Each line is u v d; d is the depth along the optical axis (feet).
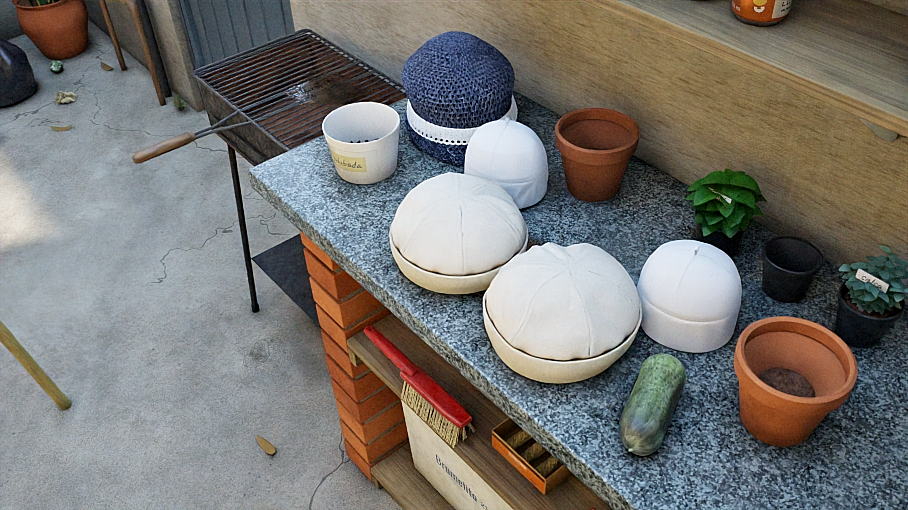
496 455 4.607
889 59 2.882
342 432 6.397
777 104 3.783
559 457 3.292
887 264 3.319
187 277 8.301
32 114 10.867
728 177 3.831
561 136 4.179
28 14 11.408
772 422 3.052
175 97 11.024
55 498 6.415
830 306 3.718
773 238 3.755
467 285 3.768
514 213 3.833
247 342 7.594
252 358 7.442
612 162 4.111
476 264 3.710
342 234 4.250
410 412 5.676
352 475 6.472
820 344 3.157
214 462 6.615
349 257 4.115
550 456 4.576
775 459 3.129
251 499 6.345
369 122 4.713
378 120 4.692
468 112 4.503
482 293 3.880
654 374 3.256
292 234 8.742
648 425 3.079
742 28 3.097
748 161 4.065
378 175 4.538
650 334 3.609
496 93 4.534
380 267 4.047
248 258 7.446
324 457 6.609
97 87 11.333
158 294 8.131
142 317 7.897
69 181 9.661
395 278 3.983
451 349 3.637
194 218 9.023
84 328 7.817
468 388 4.976
